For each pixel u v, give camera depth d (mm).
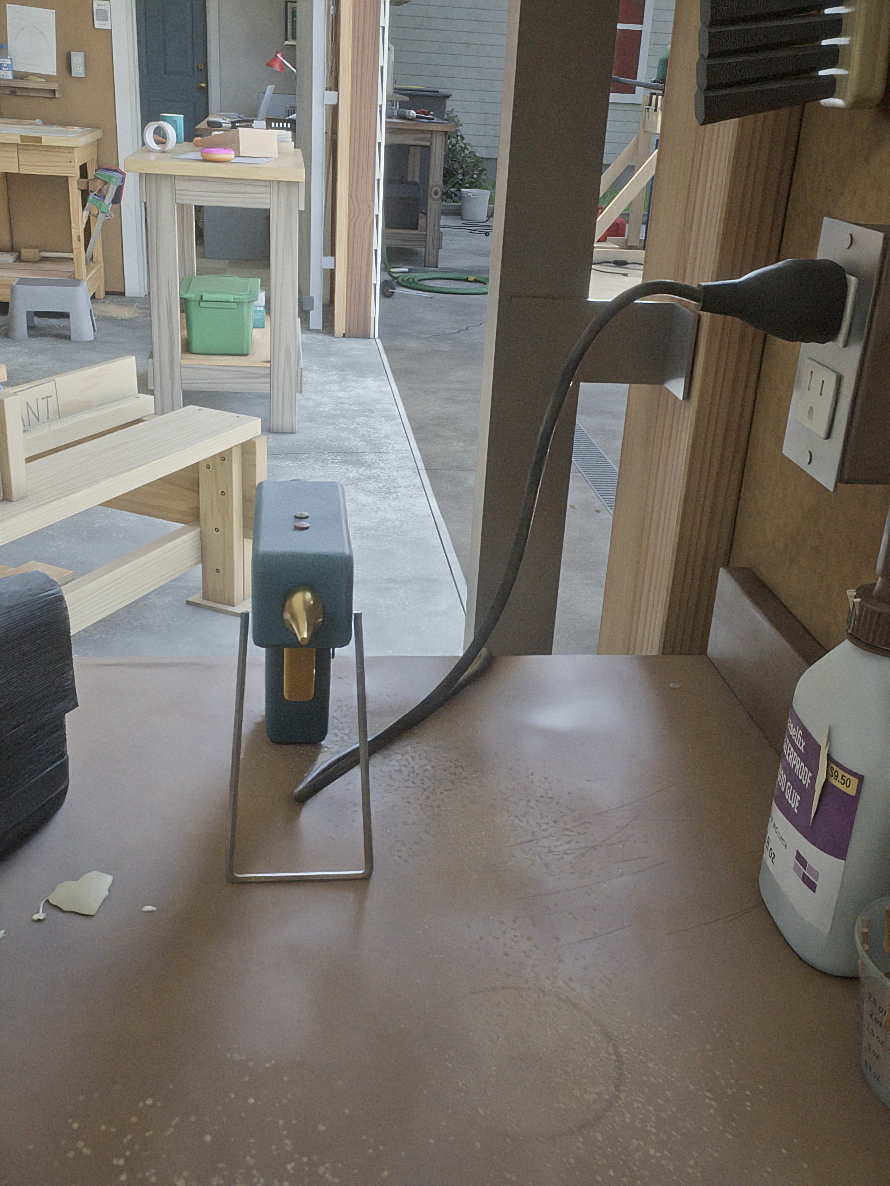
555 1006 459
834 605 617
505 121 706
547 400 755
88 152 5741
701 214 706
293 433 4171
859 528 591
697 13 716
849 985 480
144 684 673
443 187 11383
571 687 700
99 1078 415
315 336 5667
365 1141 397
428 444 4145
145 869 521
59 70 5856
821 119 637
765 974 483
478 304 6702
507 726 653
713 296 497
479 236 9468
